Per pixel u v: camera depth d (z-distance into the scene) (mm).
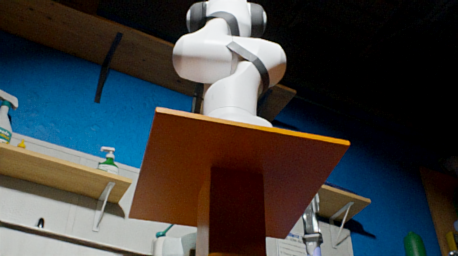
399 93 3961
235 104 1148
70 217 2037
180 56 1256
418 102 3989
